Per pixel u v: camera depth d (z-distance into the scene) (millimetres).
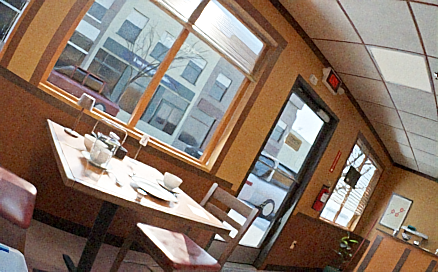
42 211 1661
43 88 1511
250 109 2552
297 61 2759
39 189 1628
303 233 3709
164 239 1567
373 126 4111
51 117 1589
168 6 1897
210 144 2523
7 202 833
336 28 2346
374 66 2565
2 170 1023
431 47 1722
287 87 2766
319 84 3057
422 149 3704
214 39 2161
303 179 3443
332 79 3105
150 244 1456
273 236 3377
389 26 1867
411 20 1624
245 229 1667
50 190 1683
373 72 2683
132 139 1975
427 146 3482
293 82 2799
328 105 3256
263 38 2489
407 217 4585
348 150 3830
